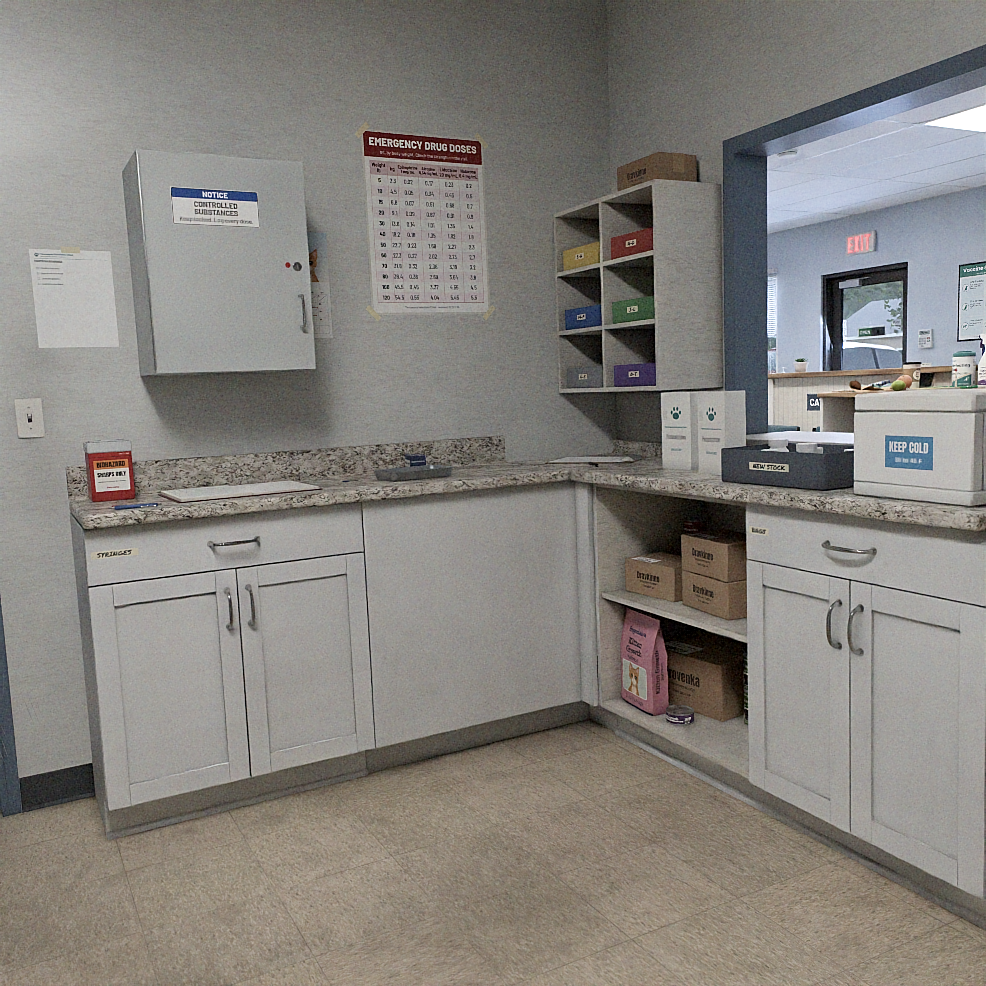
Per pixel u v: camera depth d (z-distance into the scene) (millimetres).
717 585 2687
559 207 3481
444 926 2093
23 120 2641
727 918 2080
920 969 1885
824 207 8474
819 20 2661
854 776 2174
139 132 2783
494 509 2968
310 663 2729
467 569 2940
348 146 3084
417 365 3263
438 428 3321
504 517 2988
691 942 1998
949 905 2082
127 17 2744
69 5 2672
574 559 3129
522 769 2918
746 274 3048
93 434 2790
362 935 2073
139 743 2521
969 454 1873
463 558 2930
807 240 9482
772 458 2357
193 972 1971
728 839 2430
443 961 1967
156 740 2541
